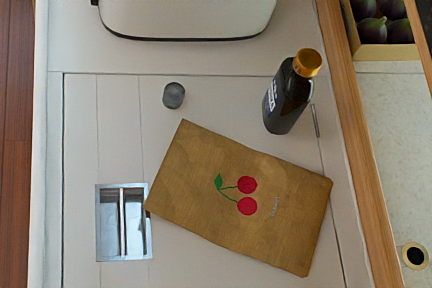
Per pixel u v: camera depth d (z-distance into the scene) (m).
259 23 0.831
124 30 0.799
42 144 0.716
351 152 0.801
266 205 0.748
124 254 0.697
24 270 1.536
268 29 0.882
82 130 0.753
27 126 1.706
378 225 0.735
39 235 0.669
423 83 0.890
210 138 0.770
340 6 0.899
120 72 0.800
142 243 0.734
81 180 0.724
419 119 0.860
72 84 0.778
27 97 1.745
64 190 0.715
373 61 0.889
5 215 1.586
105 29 0.824
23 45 1.815
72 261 0.681
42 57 0.766
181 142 0.750
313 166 0.798
